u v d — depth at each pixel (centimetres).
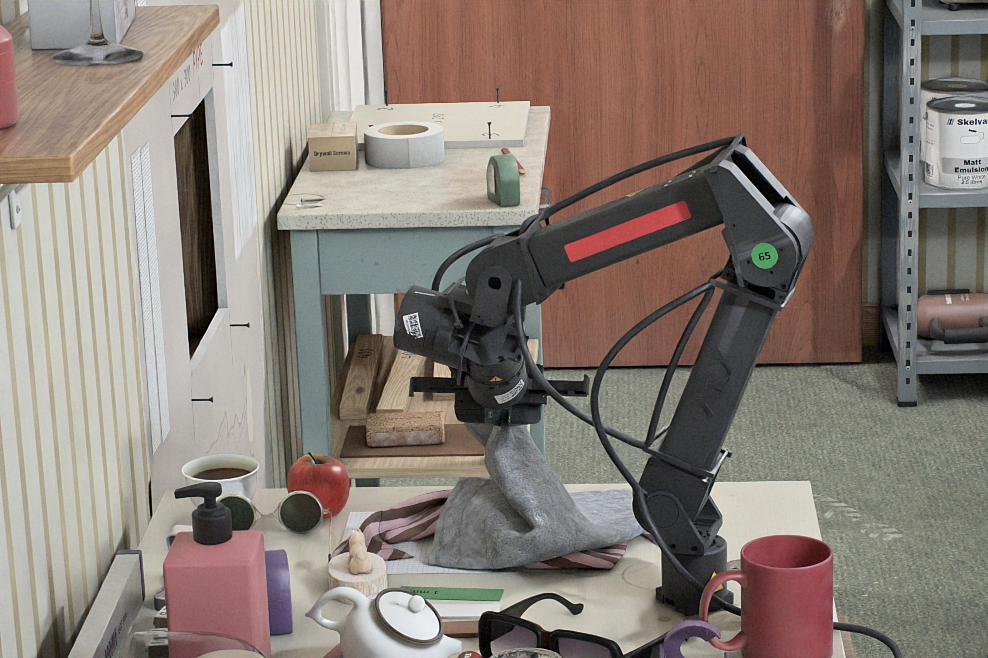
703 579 232.4
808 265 554.4
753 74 542.8
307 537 255.2
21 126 173.0
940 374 553.1
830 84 542.6
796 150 547.1
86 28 202.1
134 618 235.9
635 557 247.1
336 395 413.4
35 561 226.6
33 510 226.2
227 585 216.5
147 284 280.3
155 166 286.7
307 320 373.4
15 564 219.3
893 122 558.2
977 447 507.6
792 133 546.1
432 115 423.2
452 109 427.3
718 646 221.7
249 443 352.1
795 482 265.5
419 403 408.0
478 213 365.3
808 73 542.1
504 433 249.6
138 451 274.0
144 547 254.2
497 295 229.1
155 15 217.5
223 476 261.9
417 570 245.7
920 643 417.9
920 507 477.0
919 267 569.7
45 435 231.3
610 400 543.8
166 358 291.3
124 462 266.5
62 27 202.0
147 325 279.9
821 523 470.9
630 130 547.7
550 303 559.9
